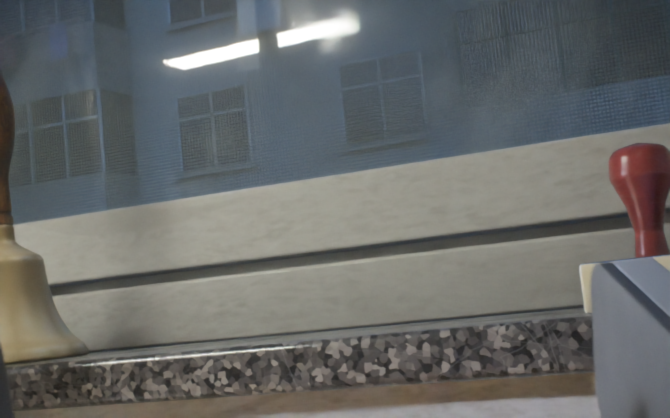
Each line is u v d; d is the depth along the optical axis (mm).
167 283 615
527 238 551
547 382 412
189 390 442
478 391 423
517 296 530
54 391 470
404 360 405
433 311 548
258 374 430
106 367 460
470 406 424
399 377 405
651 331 112
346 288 569
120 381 457
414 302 552
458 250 545
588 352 377
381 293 560
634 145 466
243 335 592
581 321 379
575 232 541
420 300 551
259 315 589
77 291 665
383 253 583
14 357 523
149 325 618
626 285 122
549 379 412
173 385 446
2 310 538
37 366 477
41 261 564
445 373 398
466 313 541
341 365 415
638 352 118
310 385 420
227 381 435
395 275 558
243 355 433
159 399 450
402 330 421
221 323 598
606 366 132
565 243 522
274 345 429
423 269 552
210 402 472
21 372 479
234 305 596
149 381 451
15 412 516
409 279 554
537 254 528
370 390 442
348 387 415
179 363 445
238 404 466
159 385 448
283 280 584
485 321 434
